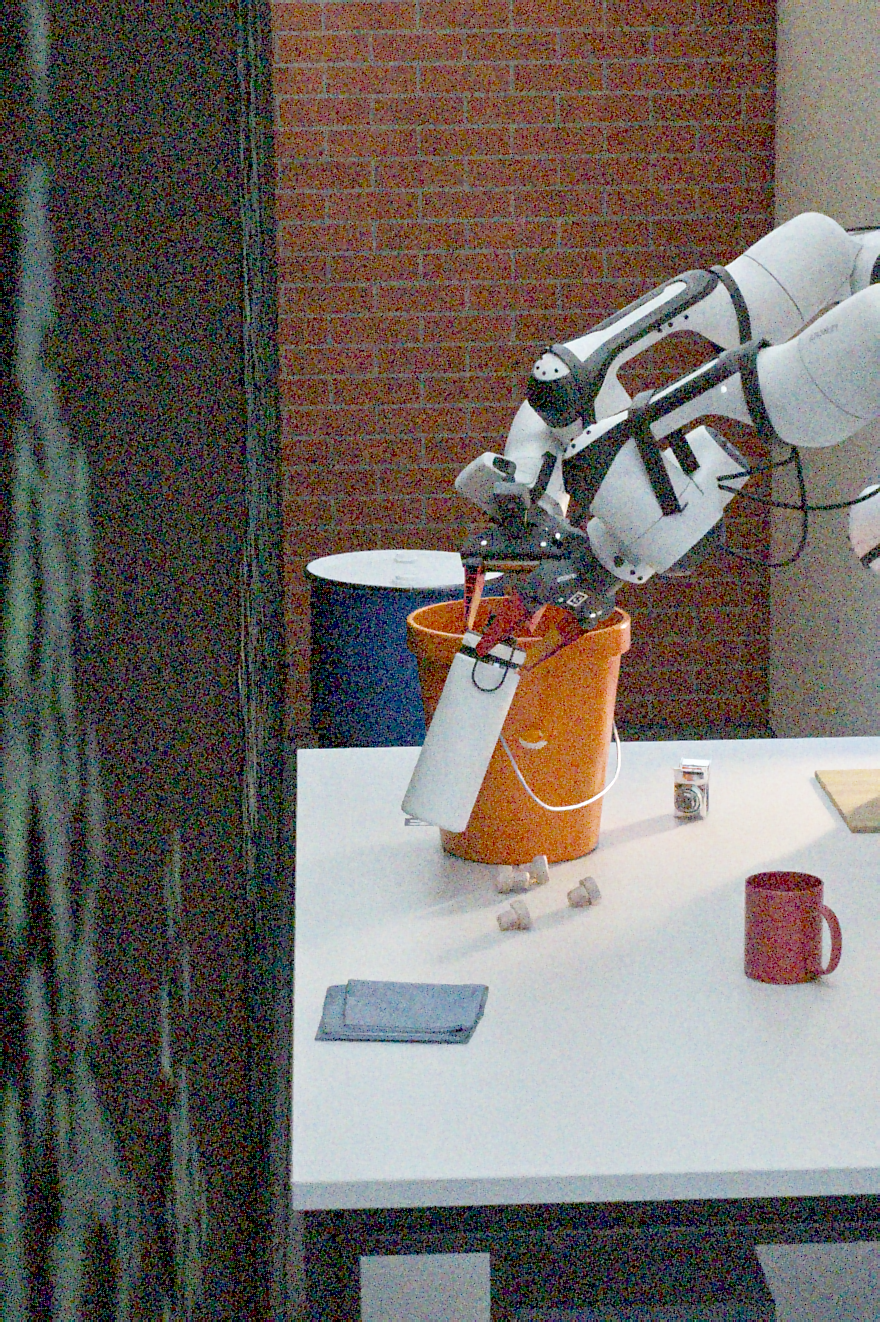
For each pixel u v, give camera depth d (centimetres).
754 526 748.3
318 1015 296.4
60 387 112.9
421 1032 288.4
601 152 727.4
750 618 753.1
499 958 313.7
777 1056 283.1
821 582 675.0
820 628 677.7
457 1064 282.0
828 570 665.4
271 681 526.3
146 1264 151.7
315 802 377.4
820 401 293.8
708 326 346.6
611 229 731.4
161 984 169.1
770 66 724.9
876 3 595.4
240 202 361.8
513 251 731.5
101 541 124.1
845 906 330.5
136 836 147.0
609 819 367.6
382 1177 254.6
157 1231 151.3
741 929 322.6
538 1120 267.4
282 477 740.6
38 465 103.7
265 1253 368.6
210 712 236.1
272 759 488.1
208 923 229.5
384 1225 257.3
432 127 724.4
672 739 744.9
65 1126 96.5
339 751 403.6
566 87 723.8
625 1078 277.7
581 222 730.7
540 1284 310.7
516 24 720.2
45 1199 98.9
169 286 190.1
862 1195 257.5
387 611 570.6
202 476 232.2
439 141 725.2
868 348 289.9
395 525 744.3
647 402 305.1
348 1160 258.5
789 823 364.8
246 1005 323.3
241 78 373.3
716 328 346.9
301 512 742.6
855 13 618.5
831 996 300.2
